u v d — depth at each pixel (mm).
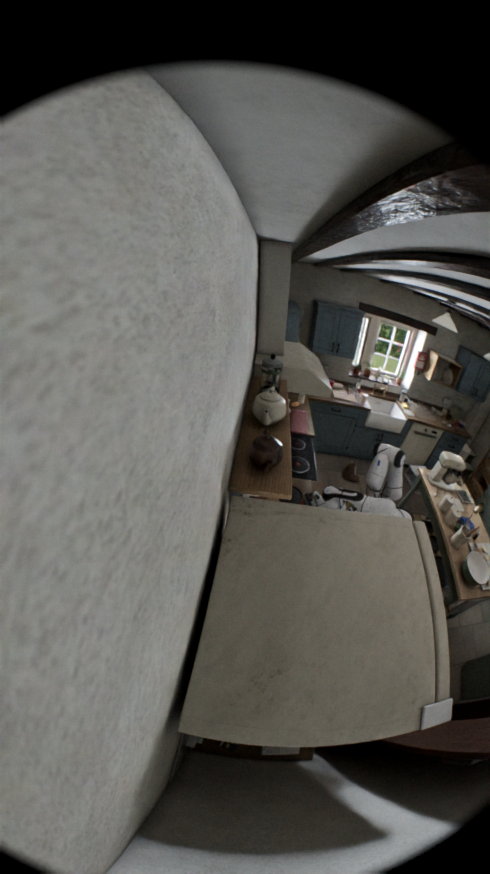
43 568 86
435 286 868
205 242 204
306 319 2617
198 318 241
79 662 106
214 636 458
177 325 189
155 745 258
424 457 2962
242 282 532
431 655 350
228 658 425
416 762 331
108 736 126
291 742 290
